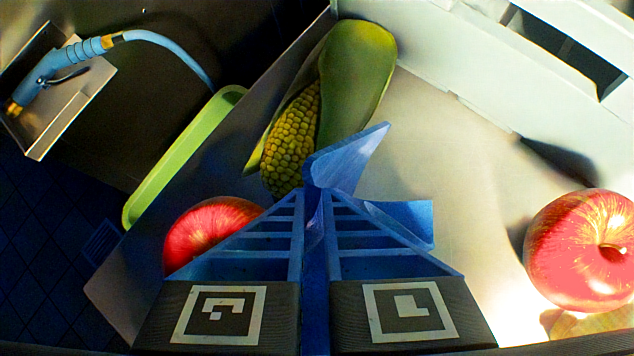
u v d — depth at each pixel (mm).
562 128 214
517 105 228
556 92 195
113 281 253
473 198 248
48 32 557
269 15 1064
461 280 87
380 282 87
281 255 99
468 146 260
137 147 936
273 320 75
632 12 277
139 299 248
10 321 1150
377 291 83
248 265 99
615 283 160
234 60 1062
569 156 230
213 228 191
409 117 271
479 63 222
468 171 254
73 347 1104
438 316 75
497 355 57
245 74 1150
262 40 1113
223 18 916
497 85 226
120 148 885
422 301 80
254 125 281
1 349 54
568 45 279
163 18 761
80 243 1219
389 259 99
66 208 1268
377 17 252
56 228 1247
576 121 200
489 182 250
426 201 247
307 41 301
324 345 146
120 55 726
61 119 522
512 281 228
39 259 1215
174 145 781
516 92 219
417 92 277
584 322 213
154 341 68
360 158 210
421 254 99
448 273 90
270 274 100
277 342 70
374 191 256
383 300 81
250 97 290
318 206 136
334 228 114
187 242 191
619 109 169
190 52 895
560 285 178
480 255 236
